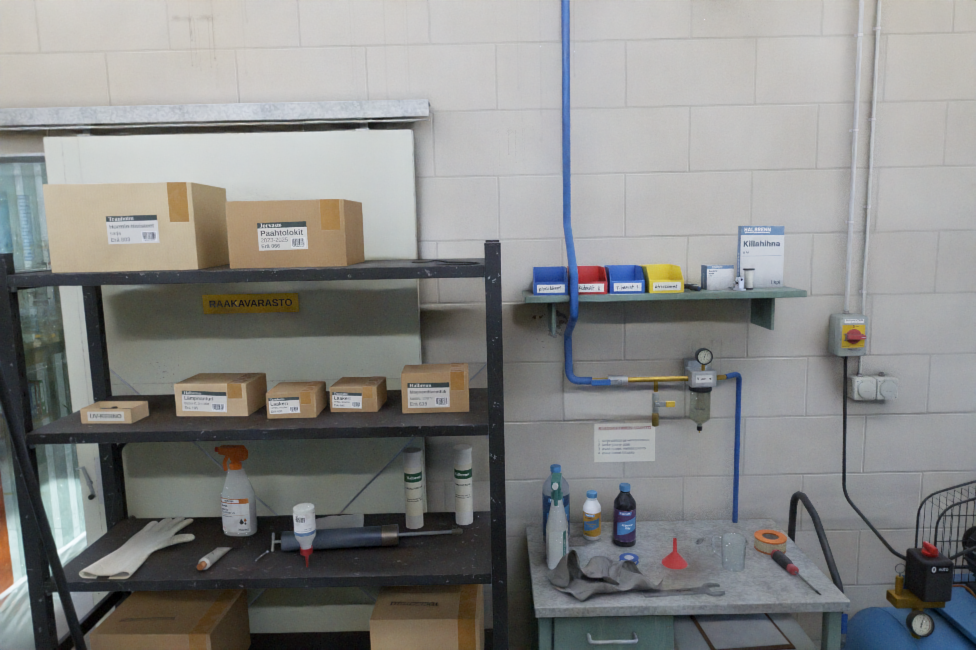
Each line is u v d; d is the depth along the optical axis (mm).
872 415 2275
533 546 2129
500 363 1711
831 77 2127
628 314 2228
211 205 1878
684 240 2196
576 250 2200
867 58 2120
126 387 2198
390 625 1873
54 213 1718
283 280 1684
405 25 2105
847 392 2252
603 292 2012
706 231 2192
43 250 8465
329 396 2058
